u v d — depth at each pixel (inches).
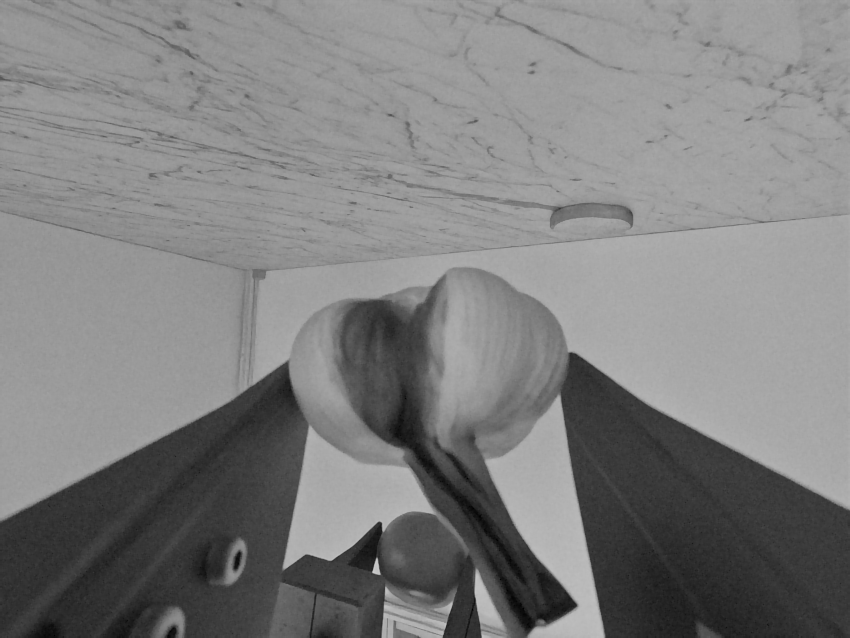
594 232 22.13
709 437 2.64
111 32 10.11
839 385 20.17
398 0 9.04
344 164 16.59
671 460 2.45
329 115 13.31
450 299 3.06
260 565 3.11
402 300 4.04
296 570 7.49
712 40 9.94
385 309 4.01
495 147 15.04
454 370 3.00
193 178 18.19
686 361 22.89
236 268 35.92
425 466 3.33
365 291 32.09
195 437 2.66
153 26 9.89
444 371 3.03
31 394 23.86
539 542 25.20
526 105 12.58
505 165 16.38
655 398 23.34
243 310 36.23
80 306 26.00
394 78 11.52
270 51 10.61
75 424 25.65
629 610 2.87
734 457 2.44
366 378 3.43
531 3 9.04
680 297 23.28
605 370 24.54
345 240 26.95
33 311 24.02
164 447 2.55
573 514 24.56
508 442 3.67
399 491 29.36
